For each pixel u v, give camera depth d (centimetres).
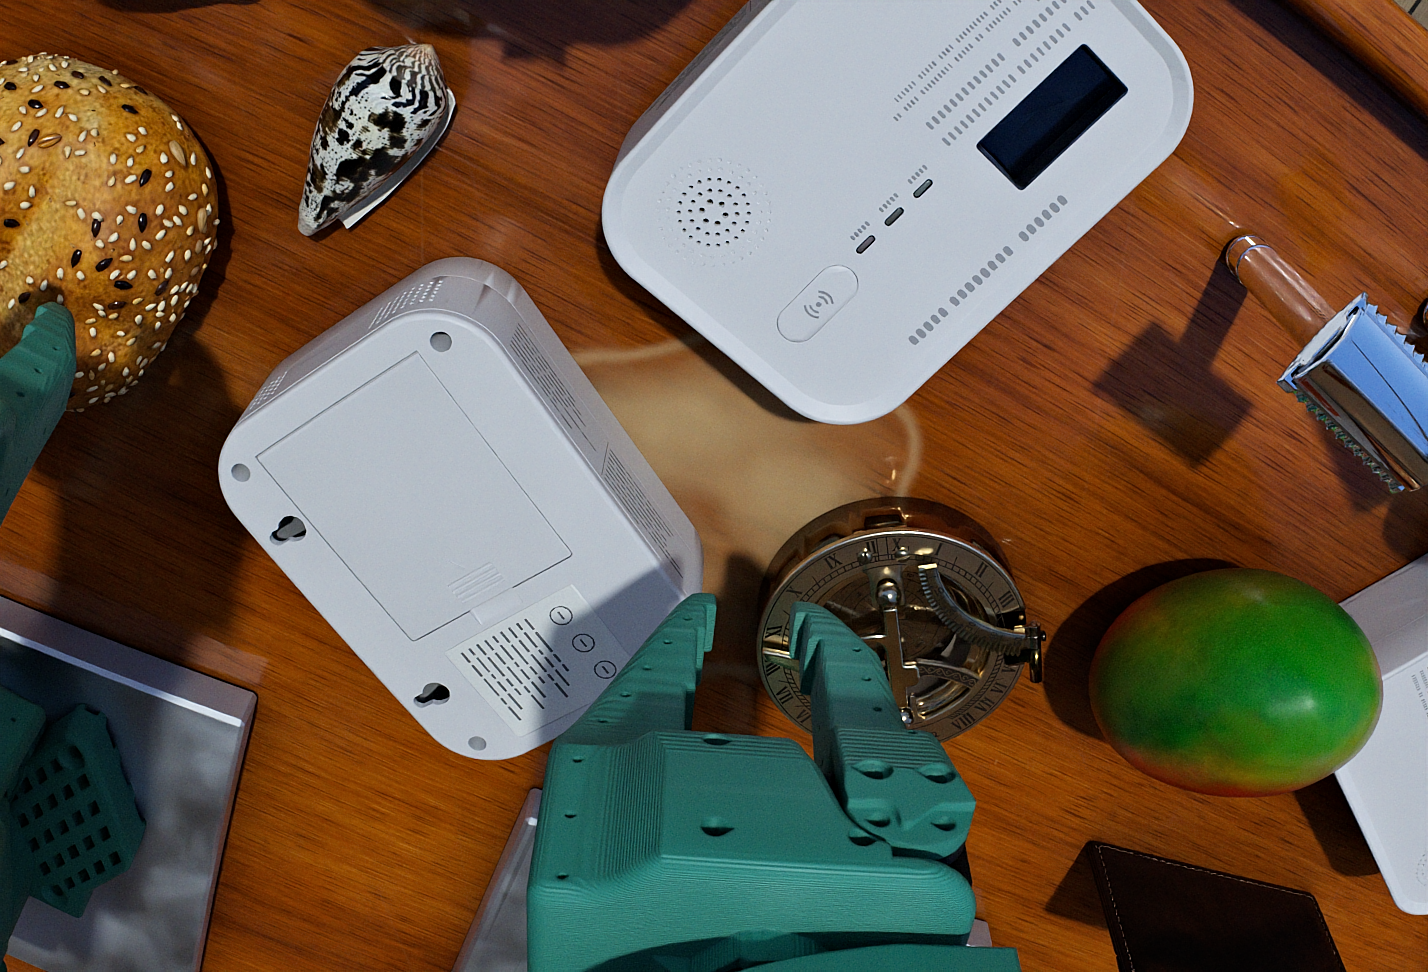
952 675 37.4
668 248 28.6
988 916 45.9
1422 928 48.1
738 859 18.2
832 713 23.6
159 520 35.8
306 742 40.5
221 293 32.3
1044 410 35.2
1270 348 34.4
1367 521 37.6
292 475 31.0
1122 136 27.5
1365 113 30.8
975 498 36.6
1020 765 42.1
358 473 31.1
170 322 30.1
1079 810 43.3
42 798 37.3
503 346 29.8
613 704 22.9
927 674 37.4
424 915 44.9
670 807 18.8
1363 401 24.9
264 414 30.1
